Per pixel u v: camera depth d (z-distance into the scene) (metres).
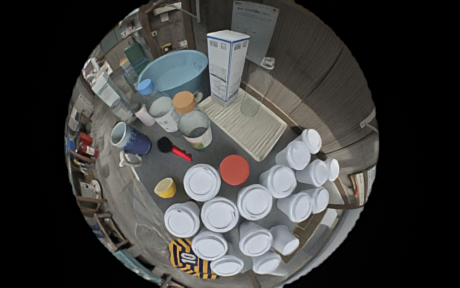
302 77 0.207
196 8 0.184
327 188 0.354
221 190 0.284
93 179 0.850
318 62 0.139
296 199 0.195
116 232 0.571
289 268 0.417
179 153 0.210
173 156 0.313
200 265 0.665
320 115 0.234
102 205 0.758
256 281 0.248
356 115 0.115
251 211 0.186
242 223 0.247
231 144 0.332
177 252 0.721
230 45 0.152
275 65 0.244
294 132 0.357
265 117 0.368
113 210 0.788
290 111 0.323
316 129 0.275
